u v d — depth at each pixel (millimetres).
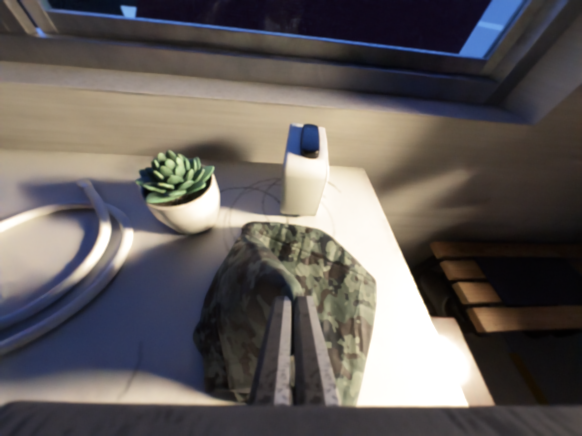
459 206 525
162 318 186
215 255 233
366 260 247
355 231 276
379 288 225
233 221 268
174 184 196
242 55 321
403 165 405
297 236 230
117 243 232
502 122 331
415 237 660
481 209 539
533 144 371
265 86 338
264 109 305
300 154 223
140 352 168
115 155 337
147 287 203
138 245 233
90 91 277
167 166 185
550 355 841
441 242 662
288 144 234
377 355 182
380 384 169
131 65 324
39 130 321
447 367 181
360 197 323
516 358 822
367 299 204
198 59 320
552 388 765
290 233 231
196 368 165
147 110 301
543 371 800
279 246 229
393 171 417
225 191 304
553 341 879
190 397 153
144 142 345
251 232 209
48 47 301
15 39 292
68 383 152
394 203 507
